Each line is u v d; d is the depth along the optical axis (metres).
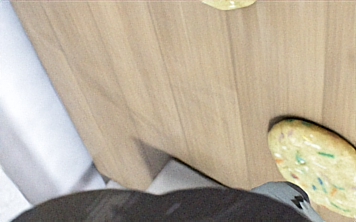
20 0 0.402
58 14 0.382
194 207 0.052
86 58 0.408
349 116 0.275
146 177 0.523
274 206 0.051
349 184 0.298
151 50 0.343
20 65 0.474
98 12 0.347
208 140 0.388
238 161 0.384
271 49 0.273
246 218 0.050
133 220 0.050
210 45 0.302
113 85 0.414
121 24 0.341
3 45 0.450
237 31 0.279
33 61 0.484
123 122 0.456
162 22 0.313
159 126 0.420
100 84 0.427
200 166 0.429
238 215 0.051
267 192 0.120
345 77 0.256
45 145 0.542
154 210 0.052
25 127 0.510
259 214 0.051
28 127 0.513
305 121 0.301
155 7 0.306
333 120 0.285
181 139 0.413
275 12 0.252
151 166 0.493
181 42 0.317
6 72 0.465
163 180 0.436
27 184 0.545
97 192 0.054
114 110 0.449
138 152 0.487
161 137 0.433
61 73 0.458
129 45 0.355
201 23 0.292
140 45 0.347
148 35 0.332
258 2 0.253
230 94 0.326
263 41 0.272
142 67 0.367
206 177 0.433
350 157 0.288
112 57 0.382
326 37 0.244
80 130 0.536
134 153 0.494
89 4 0.347
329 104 0.278
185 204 0.052
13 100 0.484
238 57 0.294
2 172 0.460
